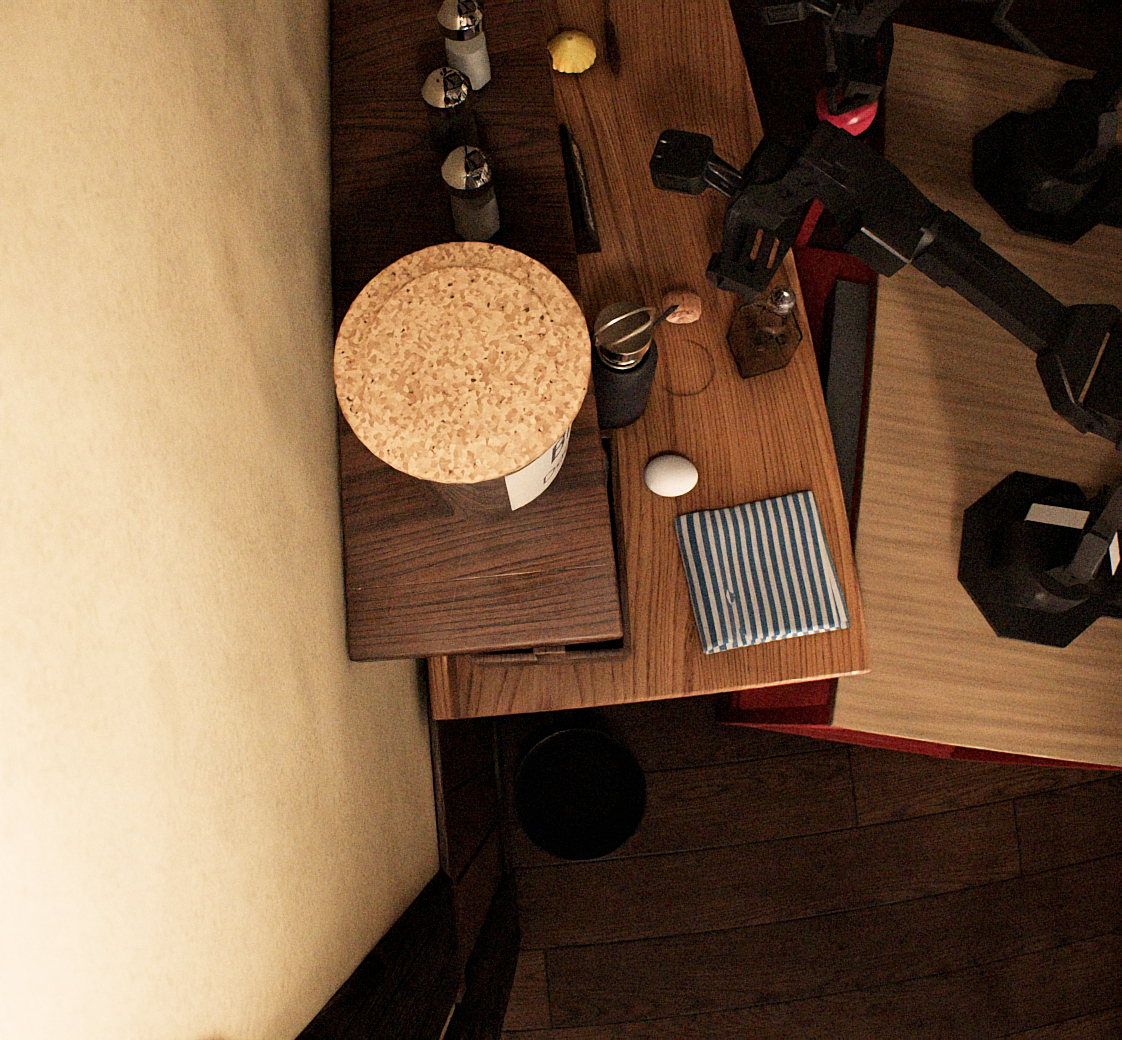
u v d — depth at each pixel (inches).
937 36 48.10
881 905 64.21
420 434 18.10
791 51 86.36
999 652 38.52
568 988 64.30
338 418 25.49
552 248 26.01
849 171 25.51
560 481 24.08
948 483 40.88
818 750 68.04
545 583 23.35
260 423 18.07
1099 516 31.49
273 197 20.54
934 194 45.17
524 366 18.35
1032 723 37.48
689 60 44.83
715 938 64.60
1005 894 63.45
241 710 15.04
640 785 58.57
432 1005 26.37
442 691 33.88
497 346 18.51
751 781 67.80
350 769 22.15
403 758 29.53
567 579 23.34
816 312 71.95
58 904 8.50
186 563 13.47
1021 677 38.11
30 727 8.63
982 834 65.00
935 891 64.10
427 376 18.43
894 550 40.22
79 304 10.77
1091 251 43.69
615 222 42.40
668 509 38.42
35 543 9.24
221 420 15.75
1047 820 64.76
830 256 73.27
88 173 11.19
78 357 10.65
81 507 10.38
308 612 20.13
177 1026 10.54
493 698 36.73
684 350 40.37
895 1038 61.04
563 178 26.66
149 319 12.95
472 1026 34.71
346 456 24.68
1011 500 40.06
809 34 86.88
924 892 64.17
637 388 34.79
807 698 63.68
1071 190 41.85
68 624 9.73
